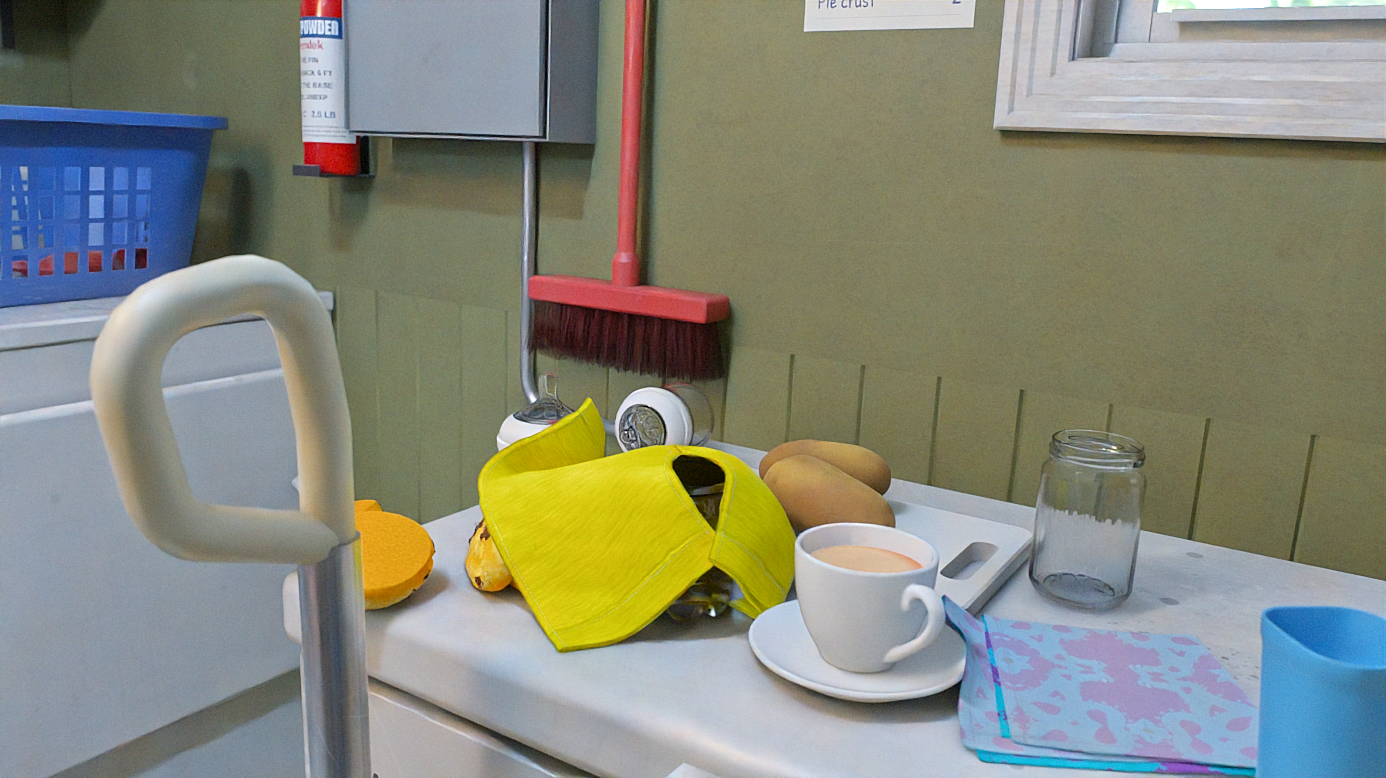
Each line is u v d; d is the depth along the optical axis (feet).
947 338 3.635
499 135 4.325
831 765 1.731
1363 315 2.949
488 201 4.694
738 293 4.063
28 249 4.438
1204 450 3.245
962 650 2.037
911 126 3.588
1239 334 3.133
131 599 4.552
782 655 2.026
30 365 4.140
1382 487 2.987
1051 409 3.477
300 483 1.789
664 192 4.177
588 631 2.136
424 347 5.065
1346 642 1.630
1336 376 3.009
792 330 3.960
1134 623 2.333
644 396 3.277
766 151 3.903
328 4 4.683
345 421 1.780
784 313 3.968
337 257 5.313
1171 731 1.838
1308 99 2.906
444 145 4.789
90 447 4.300
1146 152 3.196
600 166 4.328
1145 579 2.593
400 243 5.045
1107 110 3.193
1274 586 2.579
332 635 1.825
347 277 5.294
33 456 4.108
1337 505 3.057
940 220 3.584
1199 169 3.123
